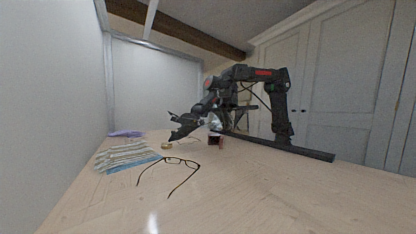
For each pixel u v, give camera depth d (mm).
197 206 212
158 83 985
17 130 144
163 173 321
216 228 173
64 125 250
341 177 317
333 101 792
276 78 451
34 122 170
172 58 1028
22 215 146
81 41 366
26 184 153
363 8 680
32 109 167
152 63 942
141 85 915
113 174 312
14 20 145
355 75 712
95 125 485
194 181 288
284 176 317
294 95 971
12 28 142
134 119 913
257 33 1403
